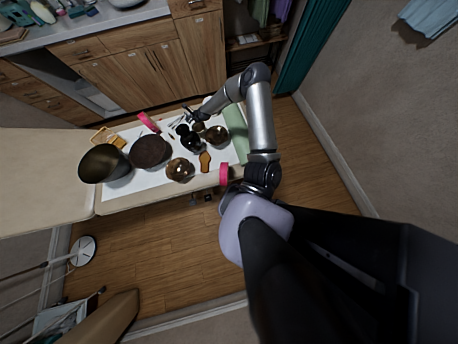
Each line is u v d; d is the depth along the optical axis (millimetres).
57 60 1157
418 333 78
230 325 737
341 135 1115
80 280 1055
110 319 754
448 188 616
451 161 587
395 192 836
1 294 778
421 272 88
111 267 1077
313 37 937
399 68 671
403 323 116
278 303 50
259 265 76
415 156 702
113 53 969
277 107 1566
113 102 1446
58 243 1093
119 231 1176
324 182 1221
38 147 593
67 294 1024
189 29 948
